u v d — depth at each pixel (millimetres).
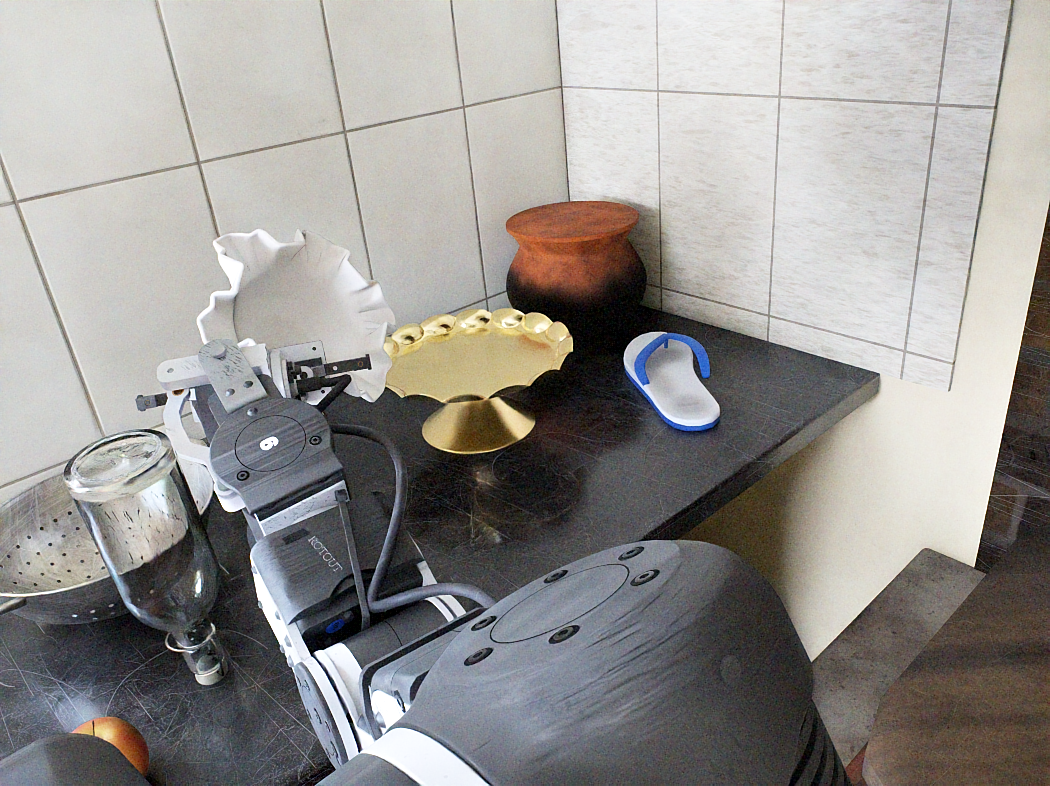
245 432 448
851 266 1040
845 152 990
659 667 169
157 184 937
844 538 1224
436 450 987
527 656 184
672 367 1095
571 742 164
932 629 979
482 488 905
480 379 948
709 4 1053
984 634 694
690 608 181
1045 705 623
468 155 1219
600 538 808
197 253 991
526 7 1211
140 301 963
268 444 443
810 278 1092
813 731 194
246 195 1011
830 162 1010
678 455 931
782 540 1321
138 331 971
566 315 1165
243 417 455
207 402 490
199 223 983
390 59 1088
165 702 664
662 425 994
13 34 804
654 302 1325
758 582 199
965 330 970
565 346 975
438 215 1214
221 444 443
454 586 394
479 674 187
